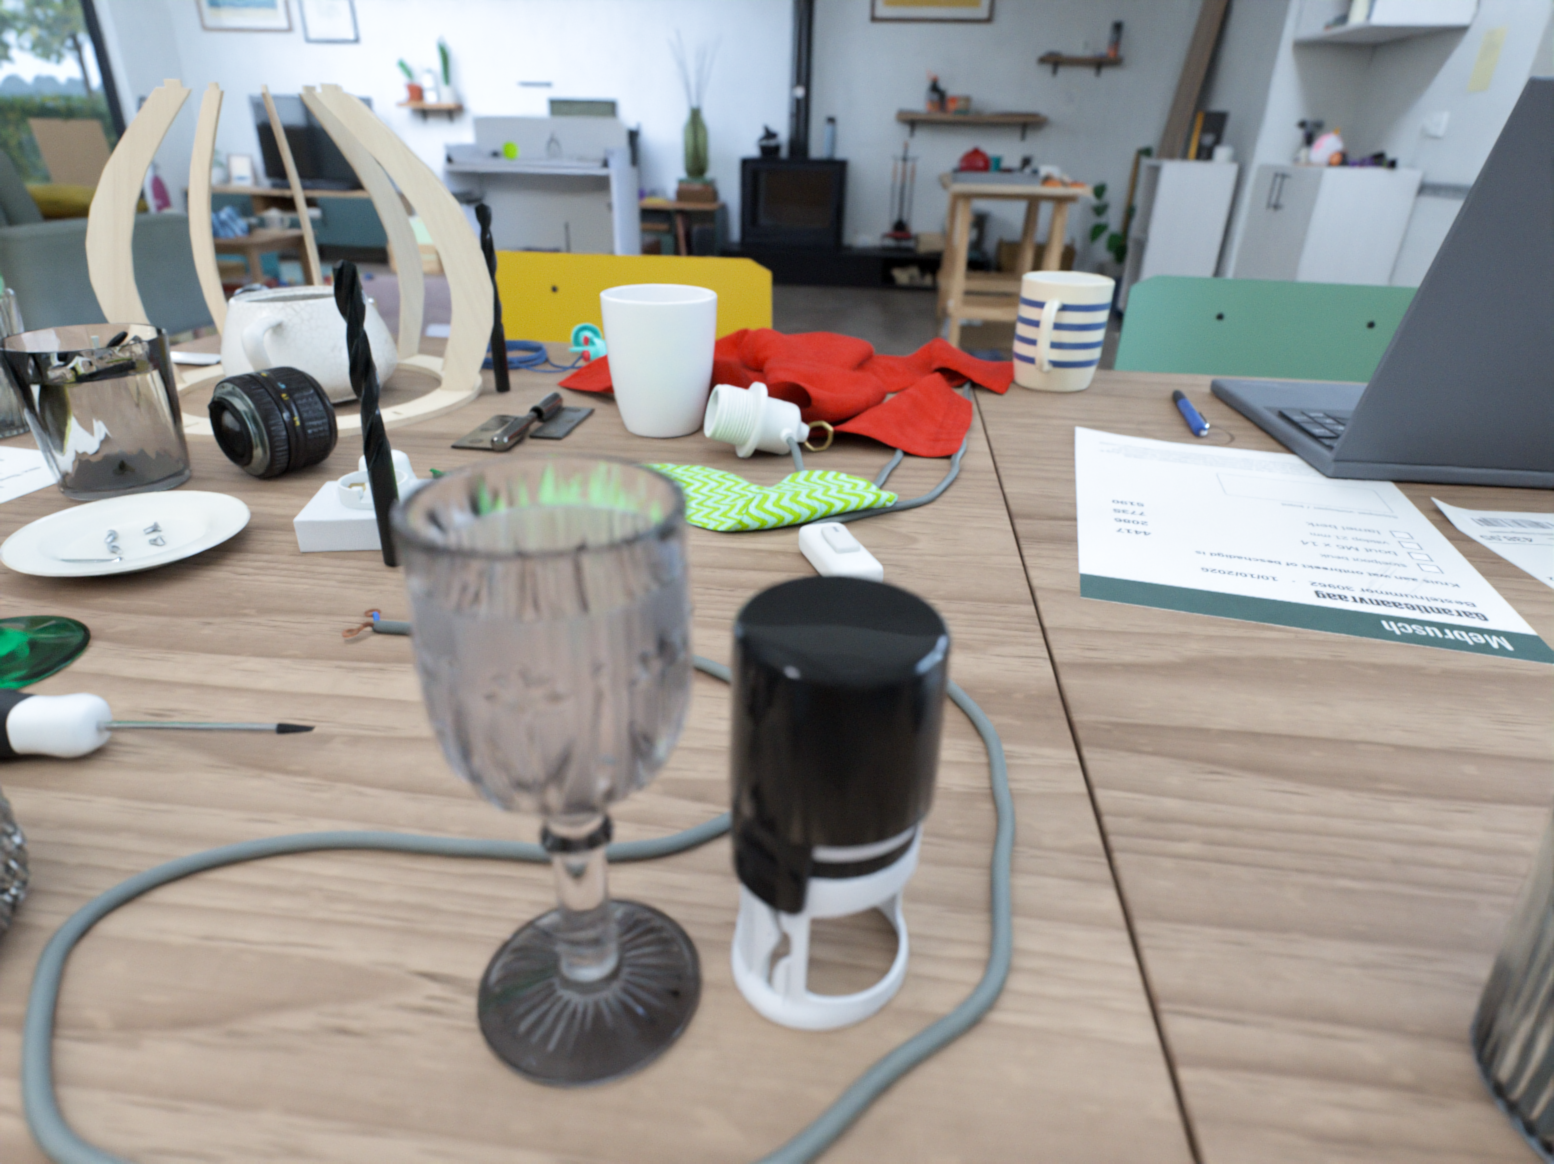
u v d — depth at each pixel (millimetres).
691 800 311
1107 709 367
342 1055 223
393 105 6636
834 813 199
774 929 224
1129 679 387
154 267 3647
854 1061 225
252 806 303
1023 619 434
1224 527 543
